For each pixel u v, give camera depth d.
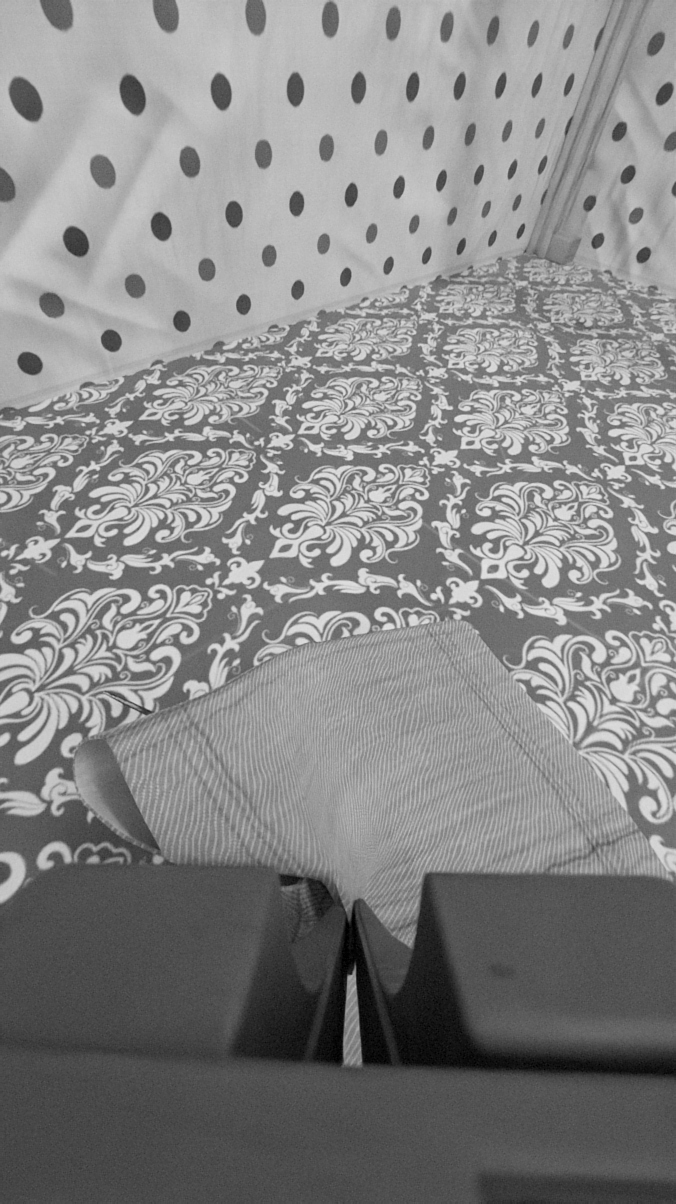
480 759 0.164
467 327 0.428
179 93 0.258
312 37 0.281
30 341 0.293
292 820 0.111
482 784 0.155
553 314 0.456
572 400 0.352
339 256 0.403
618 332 0.436
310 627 0.214
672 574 0.243
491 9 0.340
